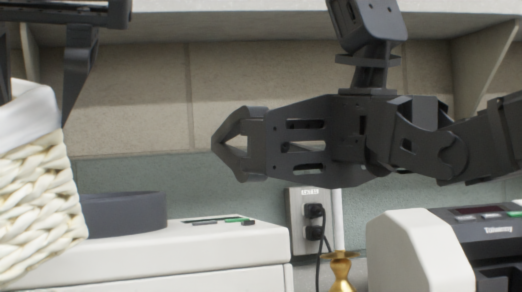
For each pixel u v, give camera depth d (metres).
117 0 0.531
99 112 1.184
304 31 1.187
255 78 1.261
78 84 0.560
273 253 0.899
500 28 1.195
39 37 1.055
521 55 1.421
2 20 0.530
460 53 1.335
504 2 1.110
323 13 1.040
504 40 1.186
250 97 1.260
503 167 0.382
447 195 1.386
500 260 1.137
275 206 1.284
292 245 1.259
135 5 0.942
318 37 1.258
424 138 0.434
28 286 0.803
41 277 0.807
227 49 1.244
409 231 1.043
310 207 1.232
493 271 1.107
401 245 1.070
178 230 0.940
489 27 1.228
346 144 0.493
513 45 1.415
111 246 0.834
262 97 1.267
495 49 1.216
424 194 1.371
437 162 0.429
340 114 0.494
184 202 1.235
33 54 1.031
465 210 1.138
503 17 1.139
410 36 1.301
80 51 0.540
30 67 0.982
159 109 1.214
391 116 0.448
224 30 1.128
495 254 1.101
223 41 1.235
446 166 0.425
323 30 1.188
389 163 0.470
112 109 1.190
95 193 1.080
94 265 0.827
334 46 1.302
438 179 0.436
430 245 1.027
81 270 0.822
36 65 1.078
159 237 0.865
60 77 1.161
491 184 1.414
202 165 1.241
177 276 0.861
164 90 1.215
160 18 0.994
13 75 1.138
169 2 0.955
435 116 0.473
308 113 0.483
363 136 0.477
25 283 0.801
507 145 0.402
